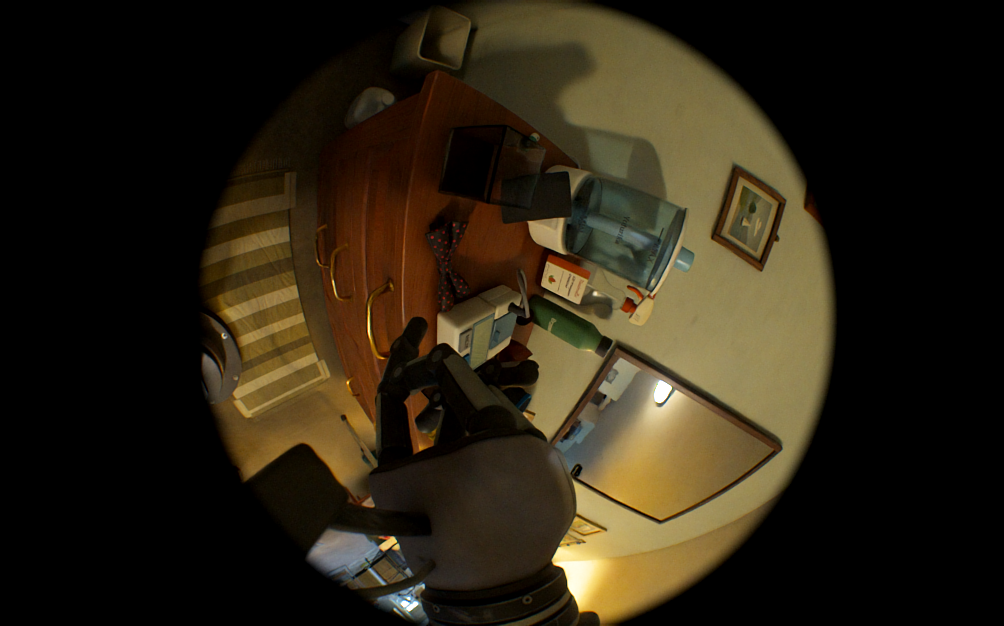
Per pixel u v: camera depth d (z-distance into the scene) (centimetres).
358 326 45.5
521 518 5.1
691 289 43.5
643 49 23.8
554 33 32.1
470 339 31.4
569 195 28.7
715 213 34.4
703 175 32.8
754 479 35.4
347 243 35.8
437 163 18.9
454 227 23.7
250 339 48.8
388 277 27.7
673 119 30.9
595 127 42.7
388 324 32.4
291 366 71.5
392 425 9.4
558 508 5.4
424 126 15.2
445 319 29.4
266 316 54.4
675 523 59.8
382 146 21.4
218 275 29.3
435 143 17.3
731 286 36.8
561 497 5.7
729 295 37.6
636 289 42.4
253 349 50.9
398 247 21.8
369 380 56.6
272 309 56.4
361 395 81.4
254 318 49.1
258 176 30.7
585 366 67.4
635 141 39.0
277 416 67.0
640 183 42.6
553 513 5.3
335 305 59.9
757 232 28.5
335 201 39.0
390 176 21.5
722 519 43.8
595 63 33.1
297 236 56.6
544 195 28.8
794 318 26.1
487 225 30.8
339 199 35.6
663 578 44.6
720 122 23.9
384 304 31.3
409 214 19.8
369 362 48.9
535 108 48.4
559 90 42.3
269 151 29.5
